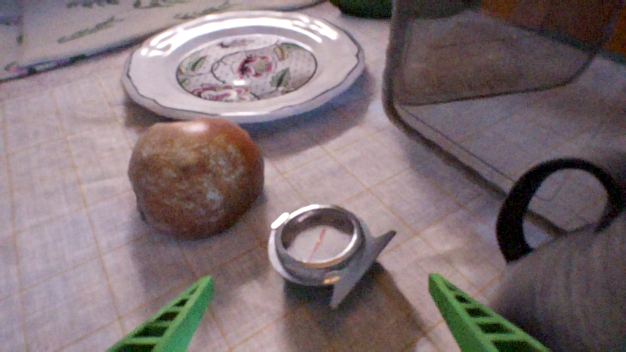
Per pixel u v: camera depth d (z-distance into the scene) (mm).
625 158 136
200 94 388
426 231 265
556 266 139
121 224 274
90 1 604
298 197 291
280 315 221
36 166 322
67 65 460
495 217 273
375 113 373
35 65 447
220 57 450
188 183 235
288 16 500
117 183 305
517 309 144
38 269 247
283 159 324
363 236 226
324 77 388
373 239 225
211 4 582
